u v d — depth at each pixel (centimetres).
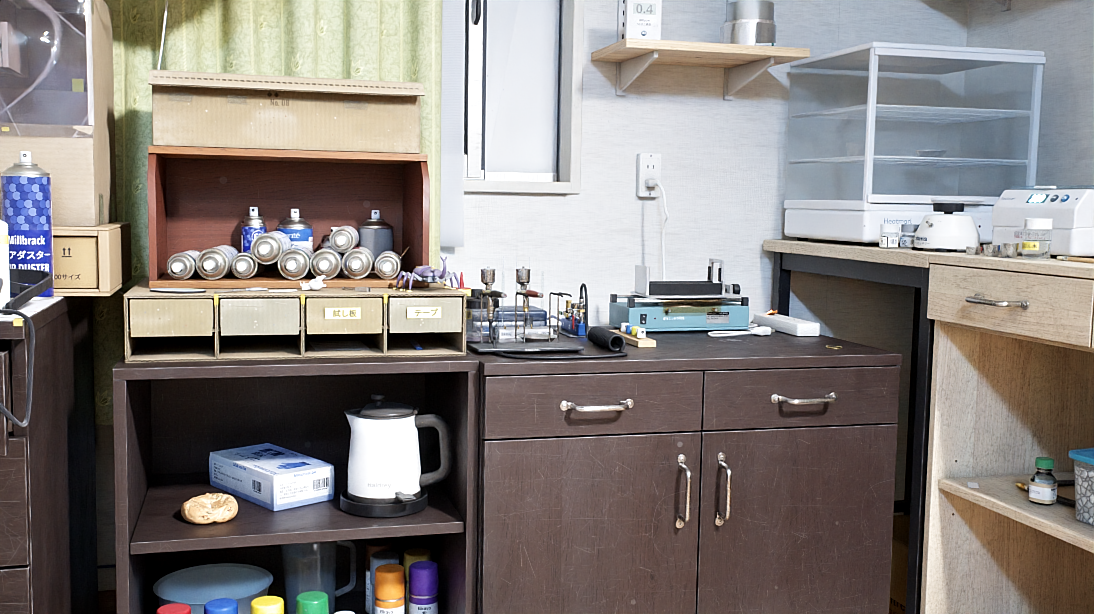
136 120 209.8
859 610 197.2
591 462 180.8
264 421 212.7
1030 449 197.8
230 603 177.7
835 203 225.7
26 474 140.9
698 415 185.0
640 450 182.9
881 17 255.3
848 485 194.1
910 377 262.4
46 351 154.9
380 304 177.1
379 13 215.8
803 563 193.2
